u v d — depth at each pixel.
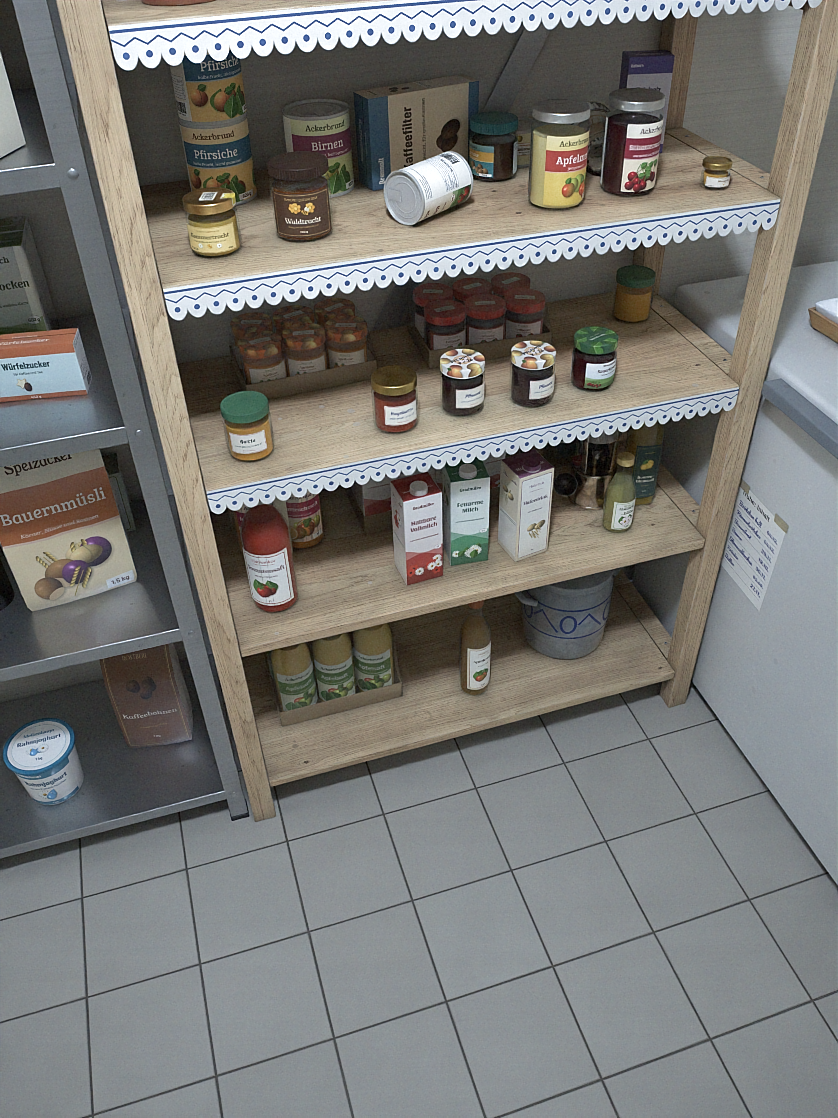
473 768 2.001
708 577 1.861
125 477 1.795
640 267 1.737
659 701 2.130
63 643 1.532
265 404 1.389
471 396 1.485
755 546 1.754
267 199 1.402
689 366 1.624
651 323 1.751
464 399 1.485
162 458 1.787
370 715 1.965
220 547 1.807
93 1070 1.542
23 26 0.964
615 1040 1.563
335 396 1.573
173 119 1.429
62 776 1.793
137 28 0.983
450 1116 1.478
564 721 2.093
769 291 1.460
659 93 1.318
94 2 0.954
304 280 1.219
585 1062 1.536
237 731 1.719
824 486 1.521
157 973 1.670
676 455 1.970
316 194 1.226
